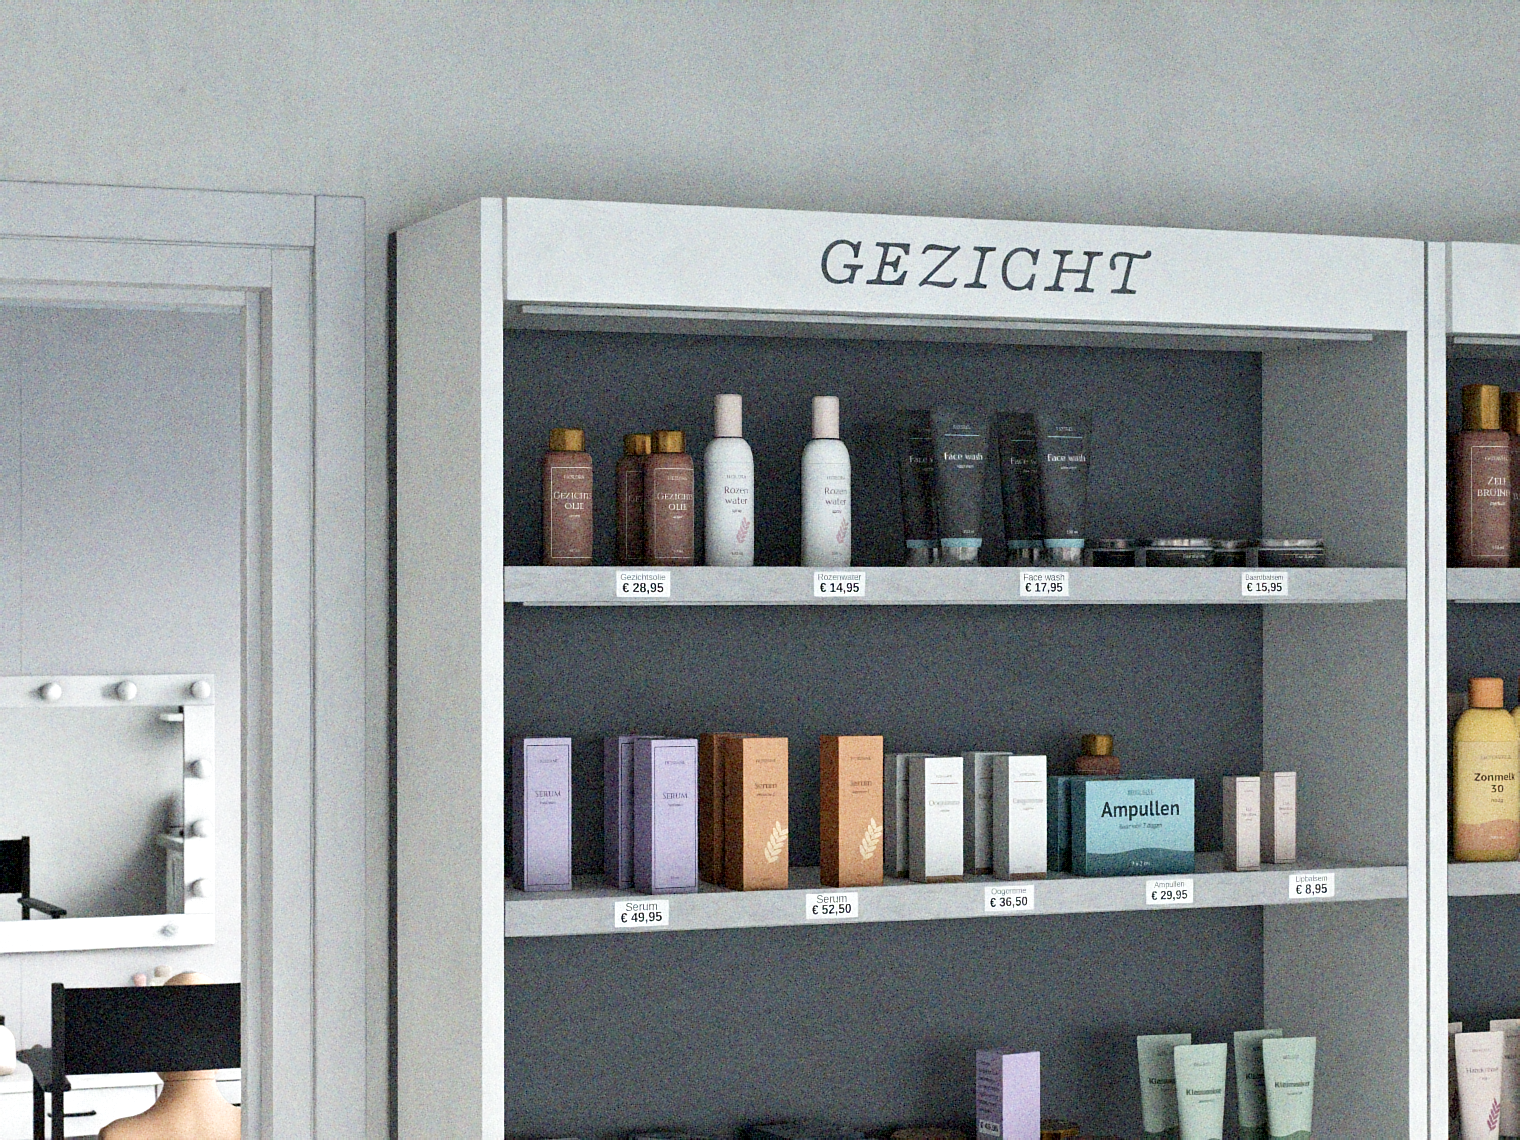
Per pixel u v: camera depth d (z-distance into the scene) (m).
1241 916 2.995
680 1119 2.784
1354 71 3.092
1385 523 2.811
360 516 2.707
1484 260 2.798
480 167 2.761
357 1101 2.703
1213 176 3.032
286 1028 2.693
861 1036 2.849
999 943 2.901
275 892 2.690
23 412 7.665
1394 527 2.798
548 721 2.741
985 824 2.740
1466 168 3.139
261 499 2.727
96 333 7.731
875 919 2.588
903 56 2.912
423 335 2.616
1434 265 2.791
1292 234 2.726
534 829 2.589
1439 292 2.792
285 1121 2.692
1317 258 2.735
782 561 2.823
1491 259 2.801
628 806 2.621
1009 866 2.681
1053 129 2.969
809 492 2.697
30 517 7.669
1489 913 3.099
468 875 2.496
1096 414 2.941
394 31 2.733
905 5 2.913
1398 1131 2.792
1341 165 3.085
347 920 2.701
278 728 2.692
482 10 2.763
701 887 2.626
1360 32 3.094
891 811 2.718
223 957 7.838
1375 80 3.100
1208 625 2.984
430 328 2.596
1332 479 2.892
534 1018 2.735
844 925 2.843
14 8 2.613
